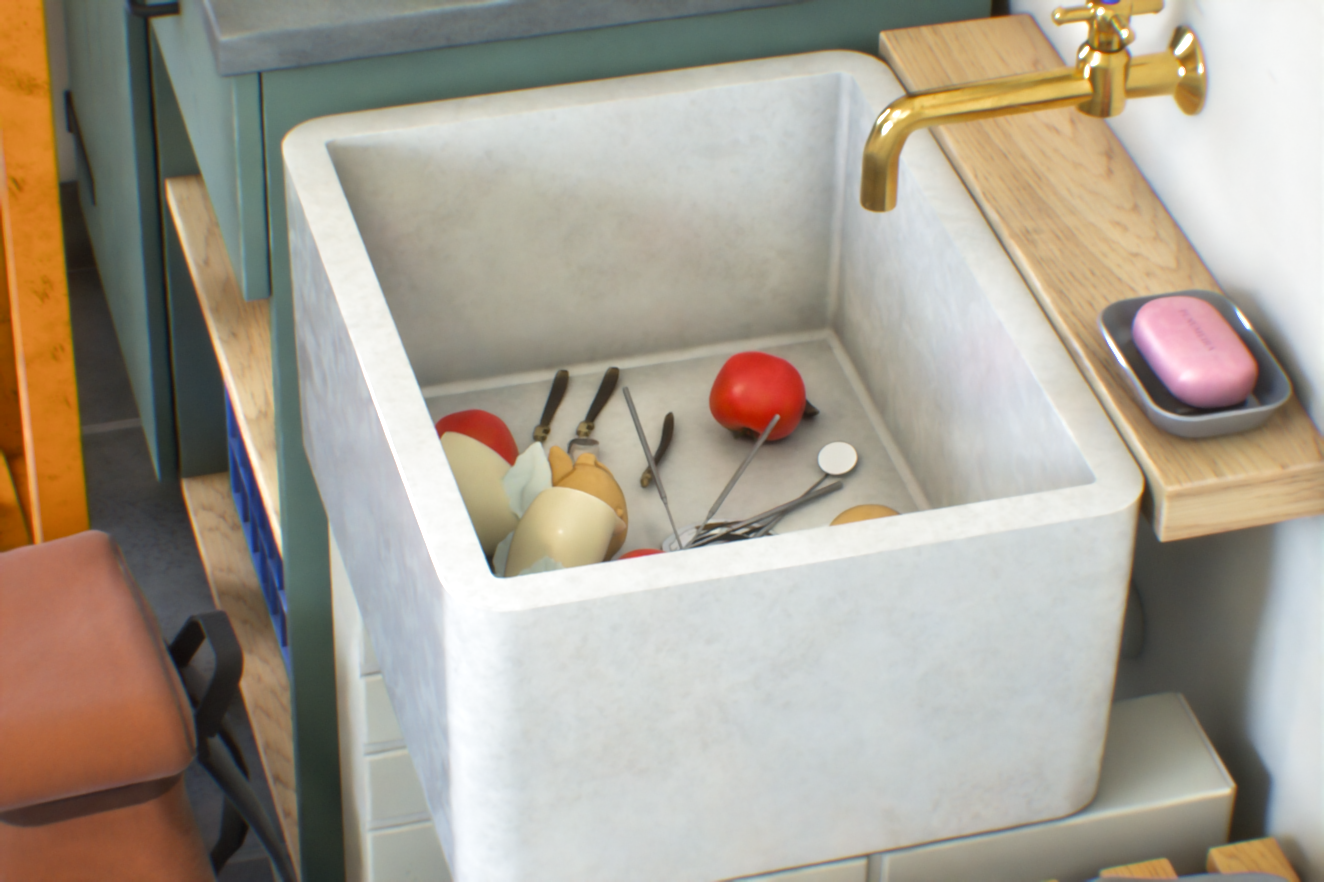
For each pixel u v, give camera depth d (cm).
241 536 325.9
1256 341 222.8
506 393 258.2
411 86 250.4
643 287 258.1
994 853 229.5
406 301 253.4
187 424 329.0
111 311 353.0
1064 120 246.2
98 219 351.8
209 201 310.8
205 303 299.5
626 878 221.9
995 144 243.6
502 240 252.7
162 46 281.5
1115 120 244.7
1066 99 228.1
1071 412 222.3
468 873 220.5
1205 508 216.7
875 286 253.6
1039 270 232.2
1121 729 236.5
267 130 249.3
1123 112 243.1
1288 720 231.1
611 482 239.6
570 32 251.3
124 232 330.3
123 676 256.7
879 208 229.2
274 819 313.4
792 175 256.2
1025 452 228.8
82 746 252.8
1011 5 260.8
